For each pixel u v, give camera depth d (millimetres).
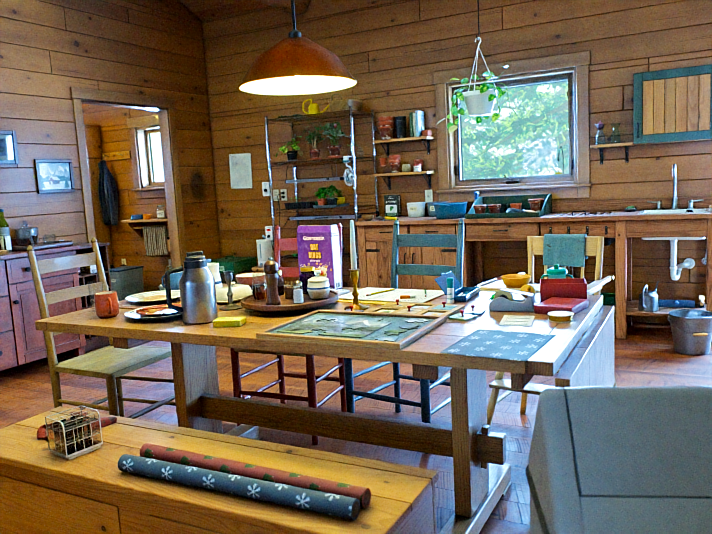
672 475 1046
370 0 5887
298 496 1558
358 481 1701
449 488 2595
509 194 5519
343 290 2796
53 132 5251
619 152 5087
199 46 6769
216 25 6720
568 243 3007
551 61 5208
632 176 5067
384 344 1847
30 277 4561
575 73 5160
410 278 5443
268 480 1673
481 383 2279
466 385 2138
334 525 1489
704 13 4695
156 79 6239
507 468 2558
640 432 1090
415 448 2358
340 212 6335
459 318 2154
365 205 5995
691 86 4612
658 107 4728
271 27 6414
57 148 5286
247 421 2716
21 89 5000
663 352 4318
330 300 2454
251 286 2990
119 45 5838
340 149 6240
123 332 2341
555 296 2331
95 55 5608
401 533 1547
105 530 1854
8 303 4418
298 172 6498
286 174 6263
